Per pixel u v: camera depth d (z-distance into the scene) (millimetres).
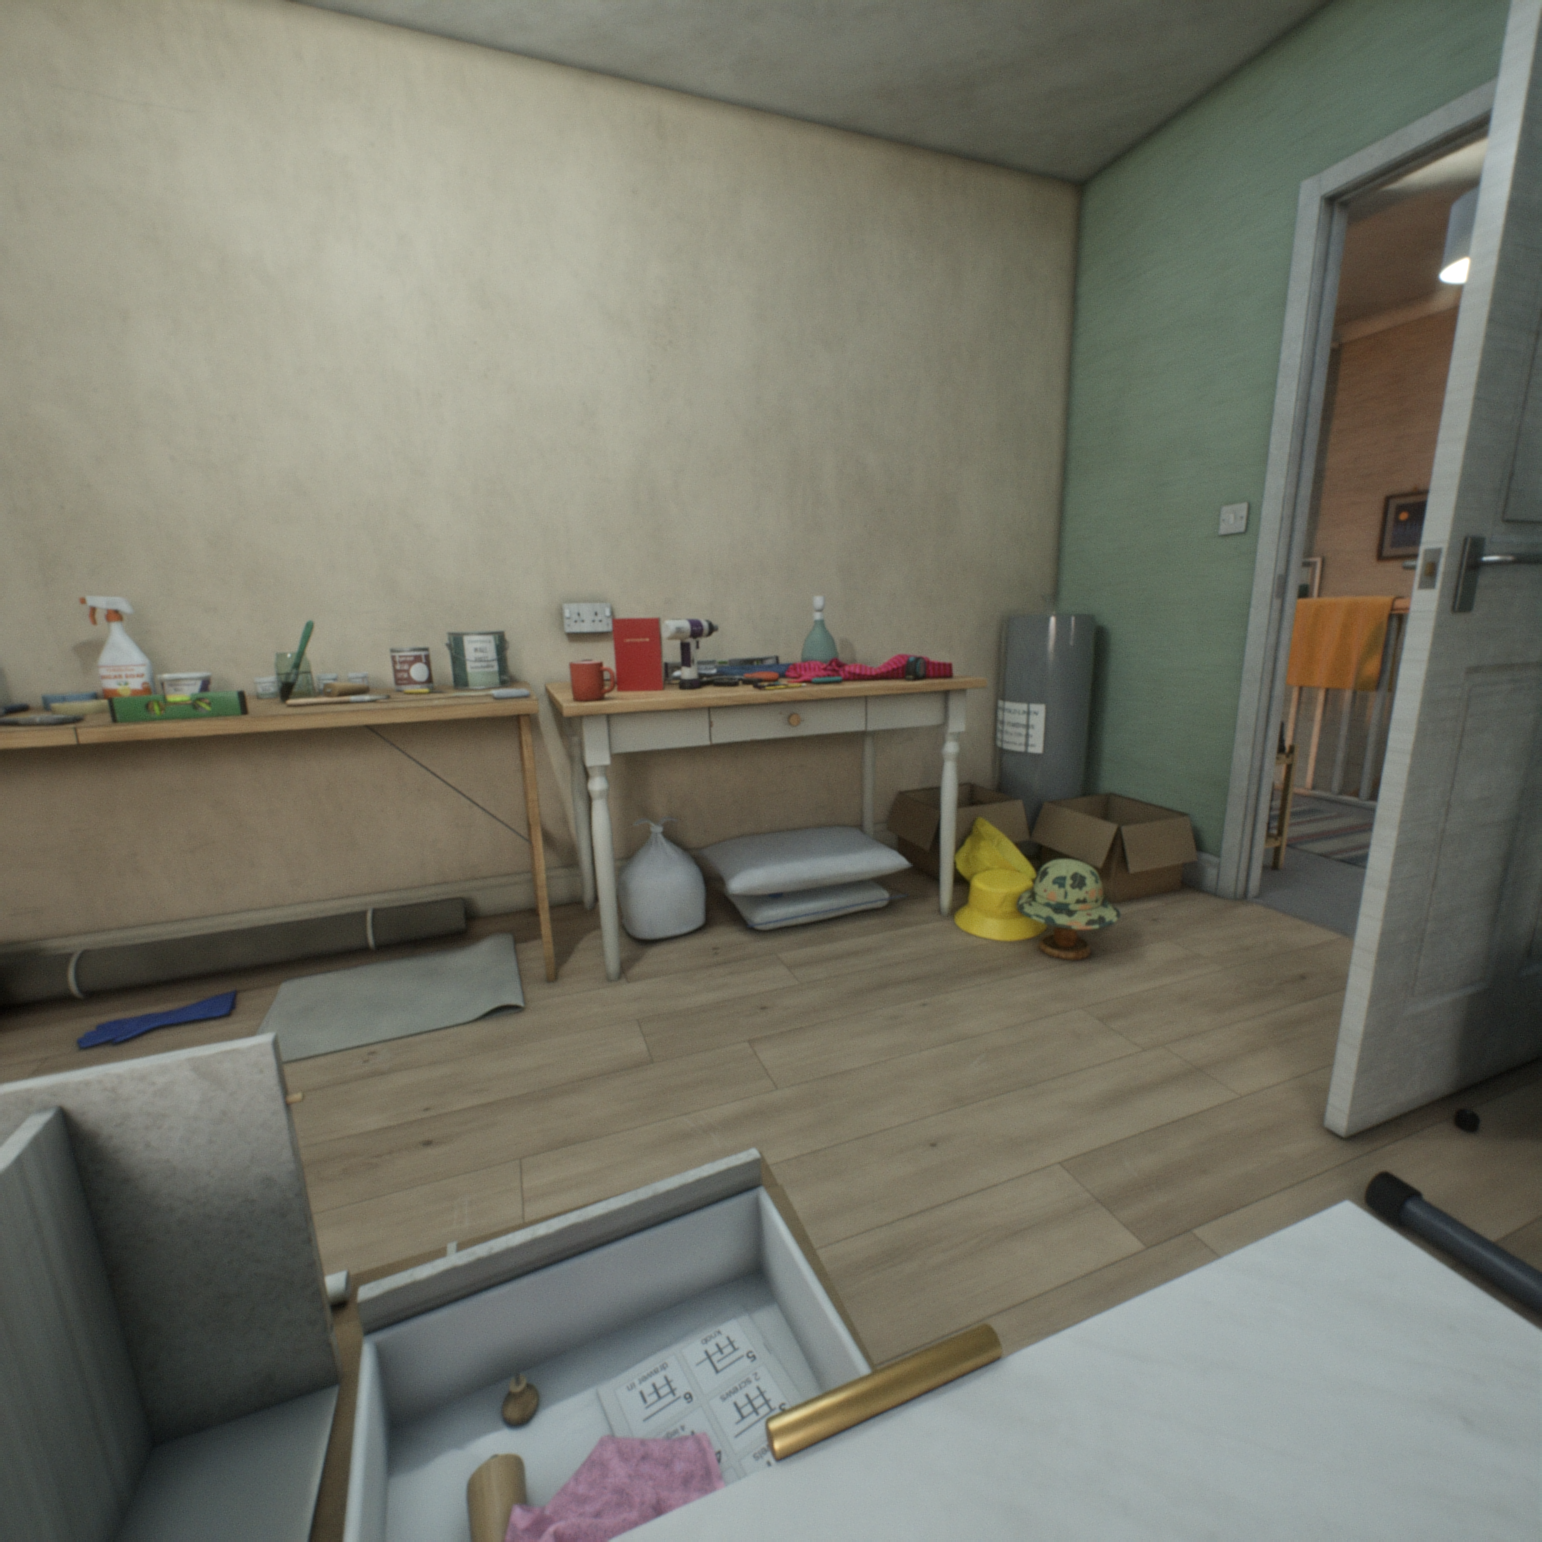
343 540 2035
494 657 2033
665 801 2526
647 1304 699
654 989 1873
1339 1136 1301
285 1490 585
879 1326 976
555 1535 481
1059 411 2786
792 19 1864
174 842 2032
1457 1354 221
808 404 2431
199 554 1925
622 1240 679
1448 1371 216
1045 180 2578
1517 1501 185
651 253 2171
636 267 2164
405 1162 1293
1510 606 1150
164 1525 564
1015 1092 1441
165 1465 604
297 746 2094
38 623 1836
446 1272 617
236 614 1980
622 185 2109
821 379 2430
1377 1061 1275
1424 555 1090
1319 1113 1361
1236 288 2146
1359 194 1876
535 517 2200
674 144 2136
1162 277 2367
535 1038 1666
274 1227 619
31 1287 494
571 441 2194
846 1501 188
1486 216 988
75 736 1447
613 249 2133
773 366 2365
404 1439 604
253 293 1859
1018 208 2562
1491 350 1014
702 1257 717
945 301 2533
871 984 1871
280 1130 605
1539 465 1108
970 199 2493
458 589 2163
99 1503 540
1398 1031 1280
